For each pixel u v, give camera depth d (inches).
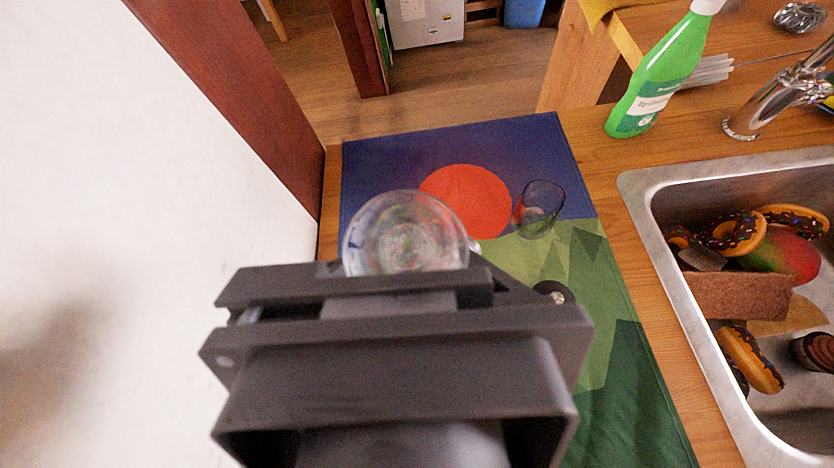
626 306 16.16
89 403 6.76
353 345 3.14
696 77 21.23
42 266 6.26
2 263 5.69
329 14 98.54
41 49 6.69
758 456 12.89
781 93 17.13
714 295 19.88
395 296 3.64
